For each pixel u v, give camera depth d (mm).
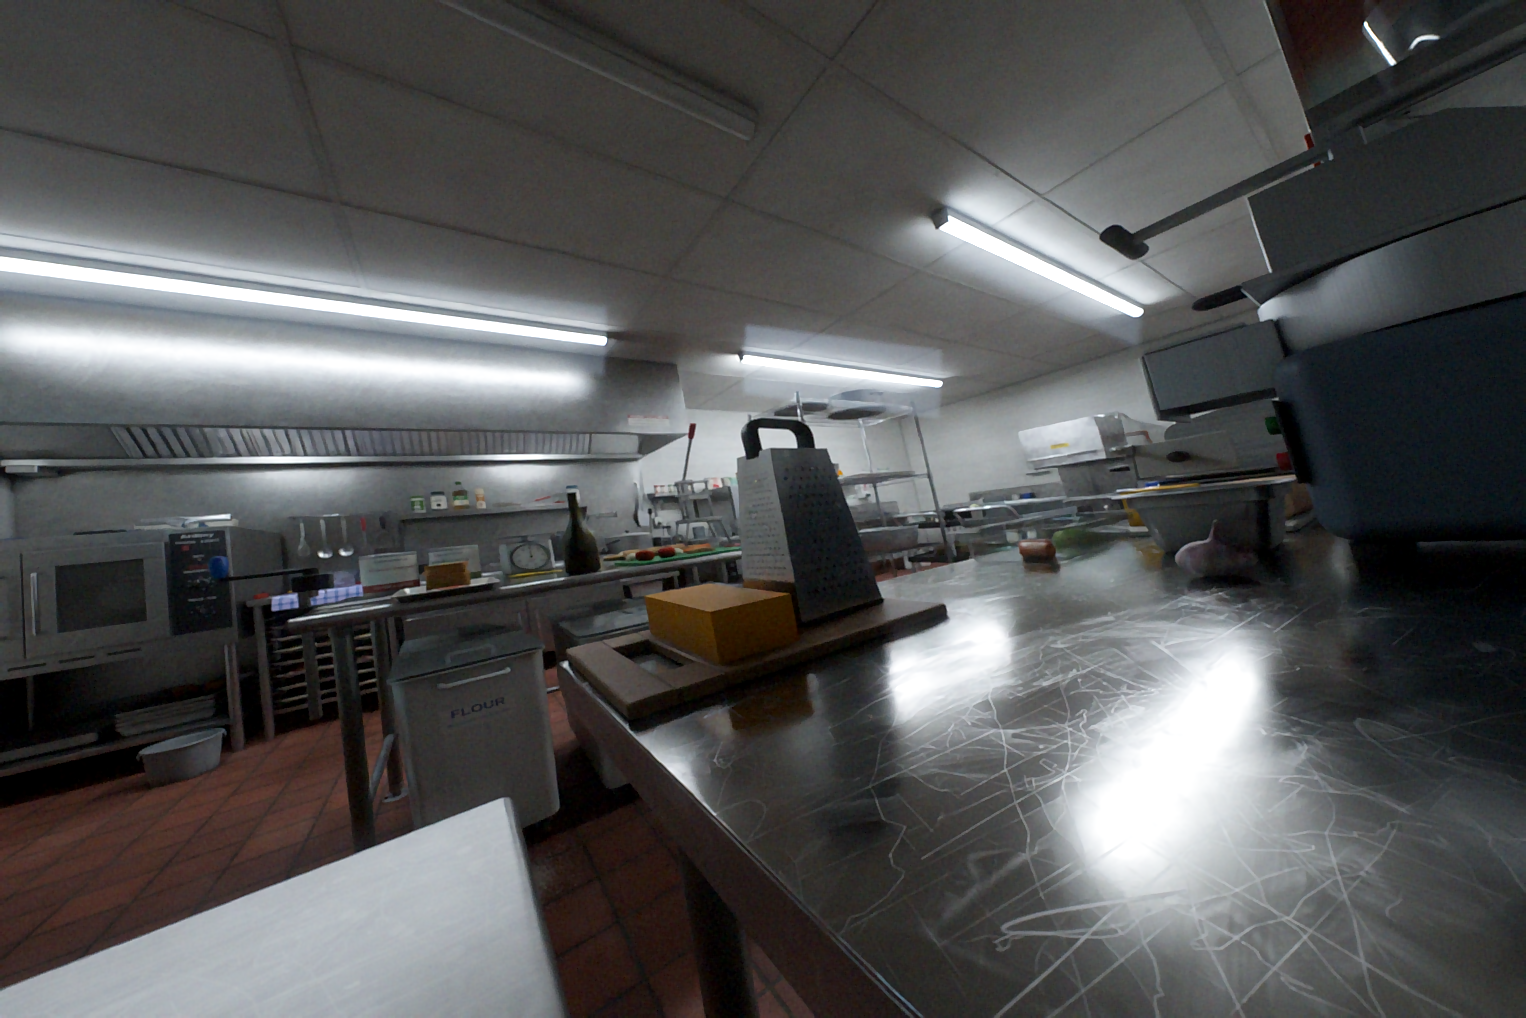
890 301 2836
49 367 1859
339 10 1042
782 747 199
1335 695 189
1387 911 98
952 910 110
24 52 1053
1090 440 4121
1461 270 358
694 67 1262
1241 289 459
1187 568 430
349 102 1250
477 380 2713
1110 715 194
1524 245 338
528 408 2840
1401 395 383
